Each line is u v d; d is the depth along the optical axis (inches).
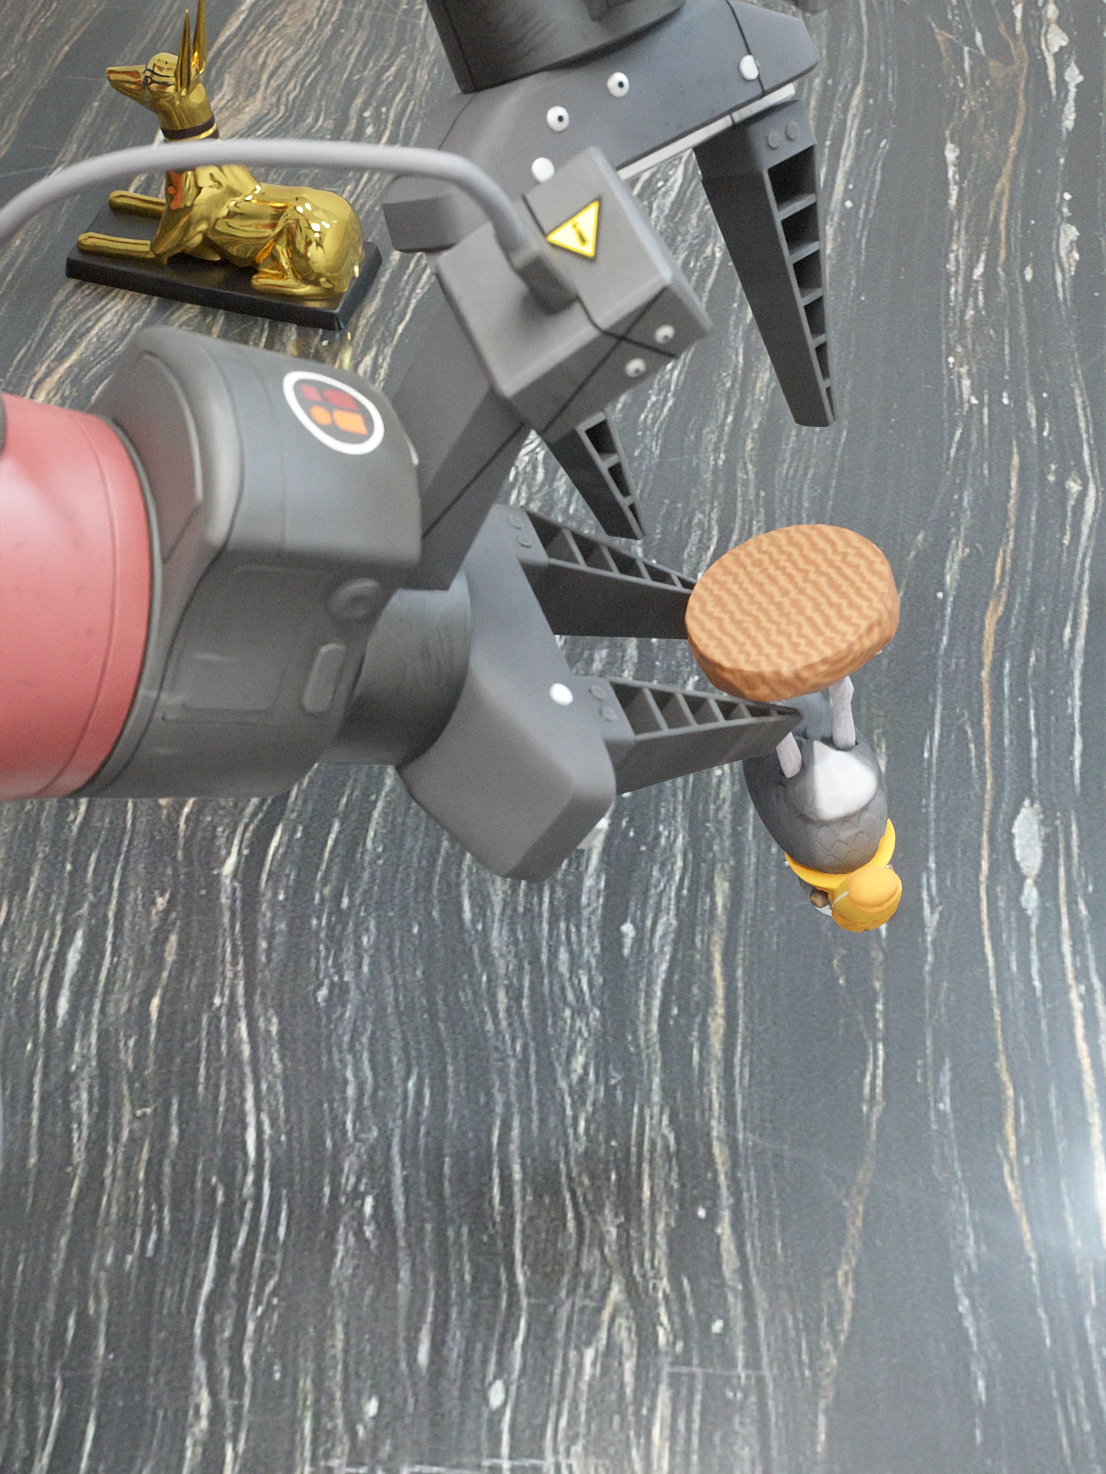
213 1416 24.64
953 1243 26.29
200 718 15.89
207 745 16.15
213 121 36.88
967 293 39.34
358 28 45.25
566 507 35.22
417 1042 28.13
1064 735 32.00
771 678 20.21
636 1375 25.07
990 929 29.54
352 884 29.88
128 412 15.85
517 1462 24.34
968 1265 26.09
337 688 16.57
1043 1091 27.79
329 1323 25.44
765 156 20.36
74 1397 24.77
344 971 28.88
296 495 15.19
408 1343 25.29
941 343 38.33
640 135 19.19
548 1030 28.29
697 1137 27.24
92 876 29.90
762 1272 25.98
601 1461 24.36
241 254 38.06
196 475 14.93
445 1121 27.33
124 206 39.83
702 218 40.80
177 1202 26.49
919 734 31.96
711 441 36.41
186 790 16.74
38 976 28.74
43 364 37.50
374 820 30.66
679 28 19.22
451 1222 26.37
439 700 17.74
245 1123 27.26
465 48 18.90
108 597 15.02
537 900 29.74
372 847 30.33
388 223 19.48
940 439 36.54
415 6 45.90
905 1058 28.09
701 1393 24.93
